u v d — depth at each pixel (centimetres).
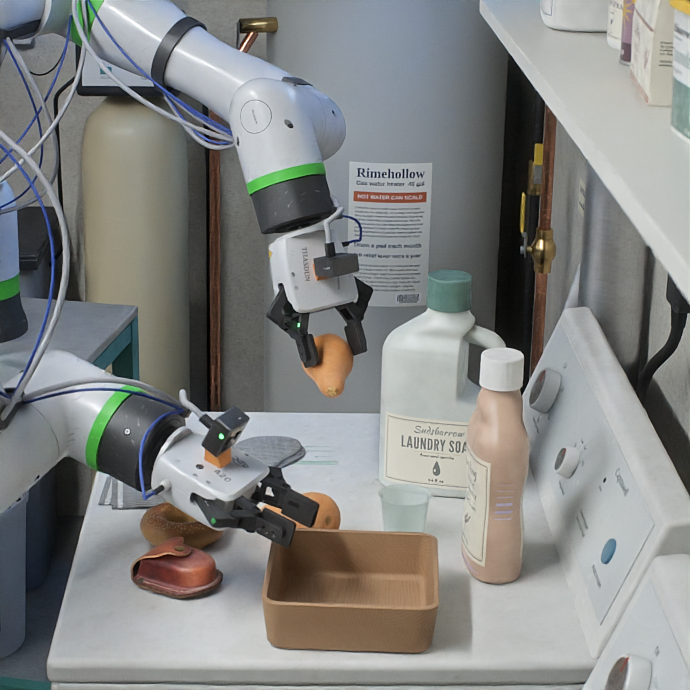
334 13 333.7
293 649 182.9
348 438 239.8
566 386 228.5
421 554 197.4
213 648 182.6
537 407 232.1
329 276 213.7
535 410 238.3
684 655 152.5
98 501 217.7
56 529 413.7
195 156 398.8
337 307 222.9
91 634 184.7
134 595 193.7
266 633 183.3
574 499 207.5
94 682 180.3
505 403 193.6
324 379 215.9
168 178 363.8
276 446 234.6
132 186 360.9
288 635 181.7
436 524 213.6
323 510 203.9
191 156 398.8
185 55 234.0
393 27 332.1
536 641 185.6
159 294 370.8
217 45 234.9
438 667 180.9
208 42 234.9
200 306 411.1
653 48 157.1
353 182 343.3
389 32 332.5
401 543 197.3
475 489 196.9
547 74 173.6
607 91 165.6
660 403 243.3
